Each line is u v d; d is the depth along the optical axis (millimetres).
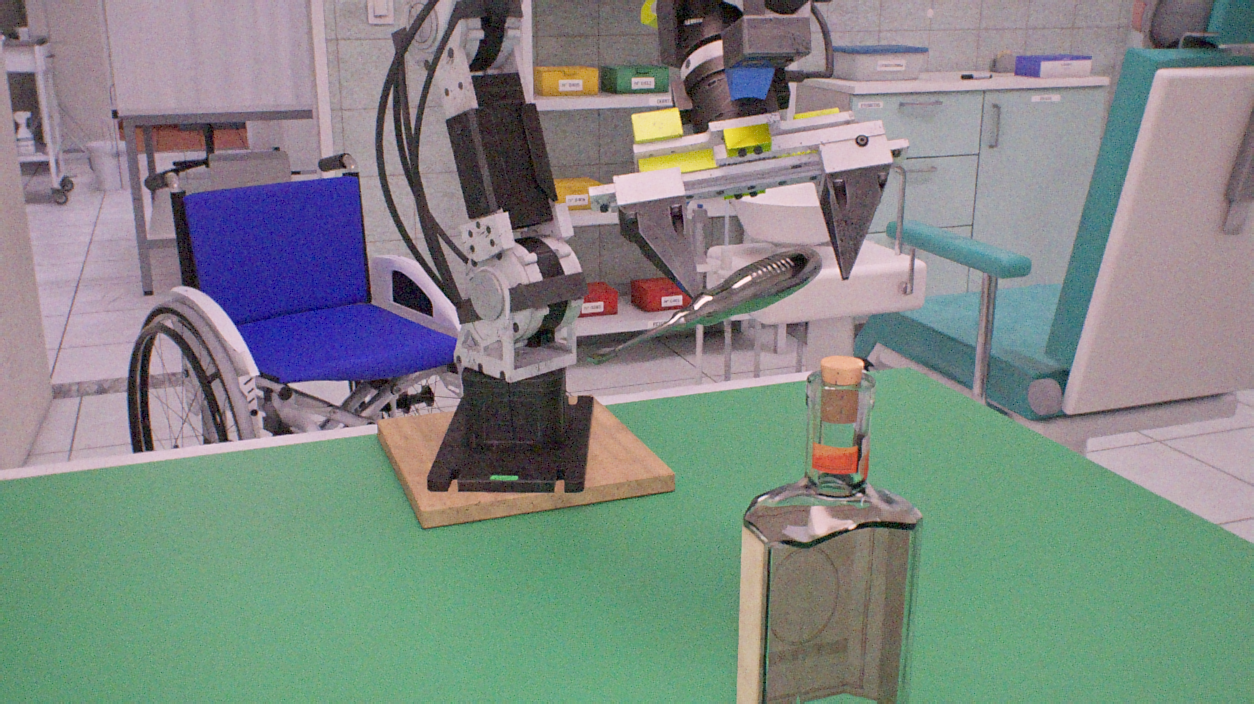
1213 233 1911
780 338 3906
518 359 1027
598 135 3834
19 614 820
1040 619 814
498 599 840
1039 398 2011
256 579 868
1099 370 1972
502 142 986
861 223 744
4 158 3099
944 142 3809
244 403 2089
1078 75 3975
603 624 808
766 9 758
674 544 922
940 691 732
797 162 759
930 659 766
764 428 1160
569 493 982
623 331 4054
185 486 1027
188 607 829
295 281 2429
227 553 907
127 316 4362
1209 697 726
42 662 763
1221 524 2700
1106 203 1865
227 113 4548
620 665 759
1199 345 2025
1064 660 765
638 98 3519
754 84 753
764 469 1063
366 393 2364
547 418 1020
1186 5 1868
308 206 2423
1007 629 801
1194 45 1907
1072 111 3942
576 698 724
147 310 4440
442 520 949
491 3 966
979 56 4228
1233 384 2103
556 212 1009
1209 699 724
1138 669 755
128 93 4407
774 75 787
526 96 1009
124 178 6978
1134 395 2030
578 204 3640
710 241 4071
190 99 4462
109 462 1086
